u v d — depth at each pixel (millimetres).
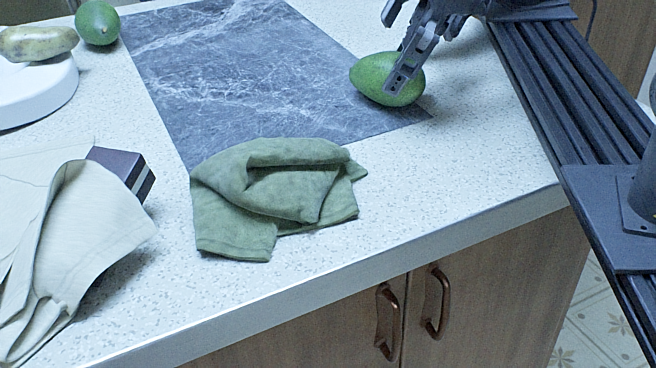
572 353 1454
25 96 679
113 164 502
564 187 553
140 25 949
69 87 745
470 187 568
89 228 457
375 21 931
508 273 707
